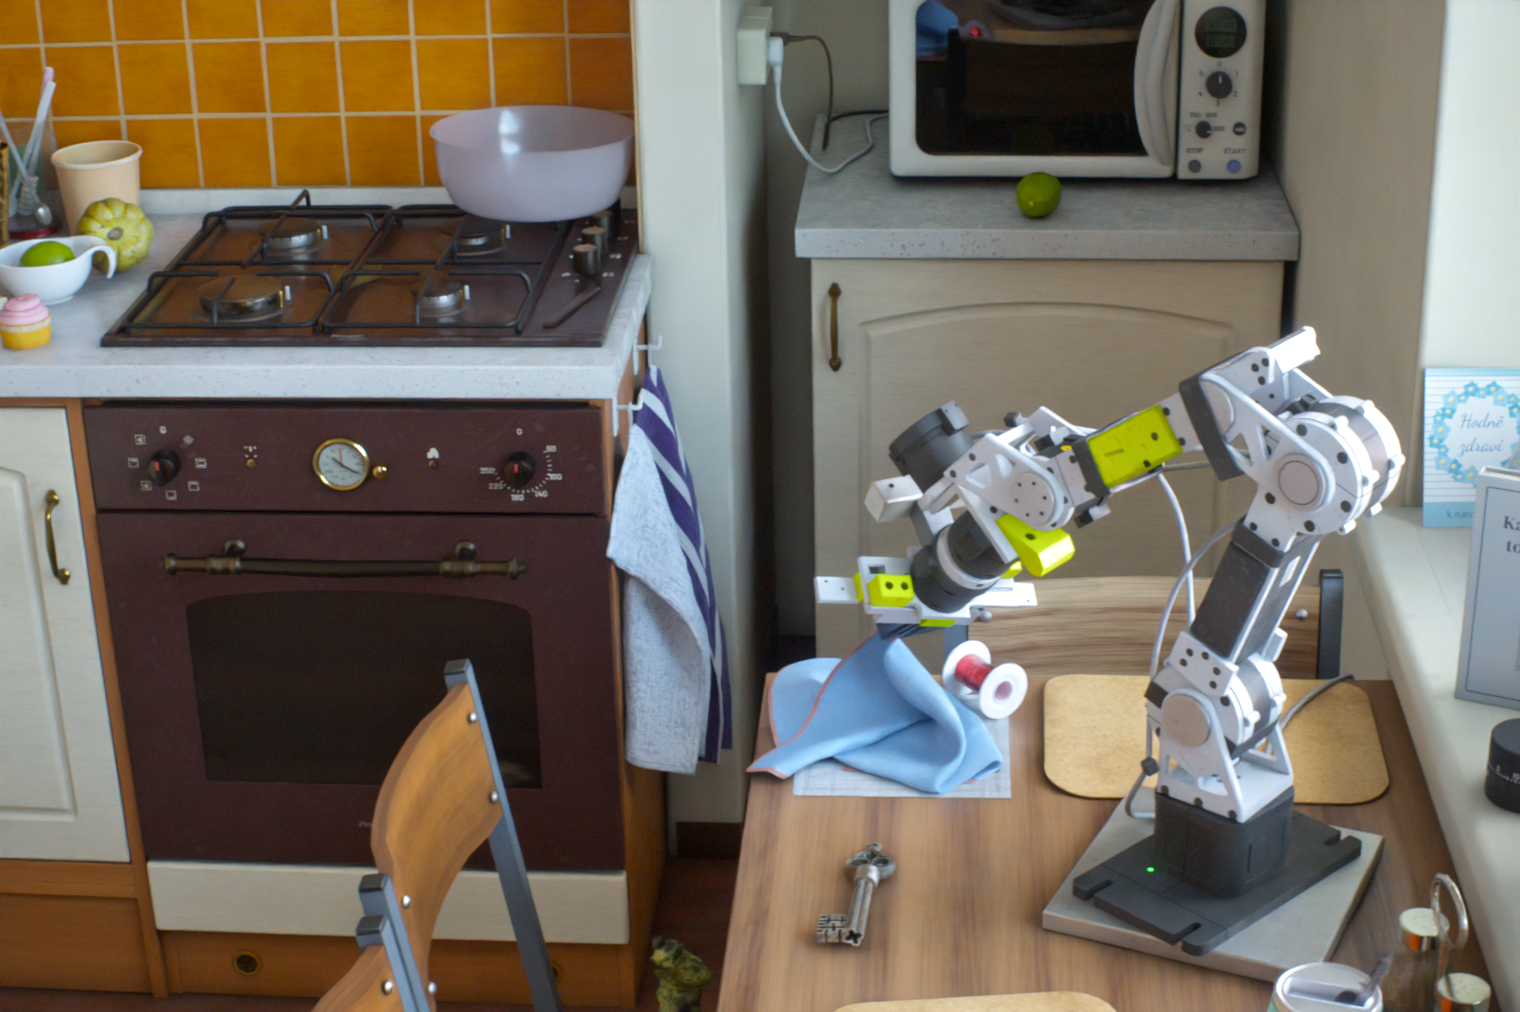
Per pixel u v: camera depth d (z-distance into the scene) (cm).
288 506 283.9
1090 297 318.8
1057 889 194.7
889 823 204.6
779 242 377.7
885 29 363.3
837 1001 181.7
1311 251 302.8
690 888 335.7
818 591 202.5
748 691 348.9
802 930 190.4
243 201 328.7
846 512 333.5
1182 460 326.9
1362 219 265.2
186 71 323.4
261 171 328.3
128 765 300.0
